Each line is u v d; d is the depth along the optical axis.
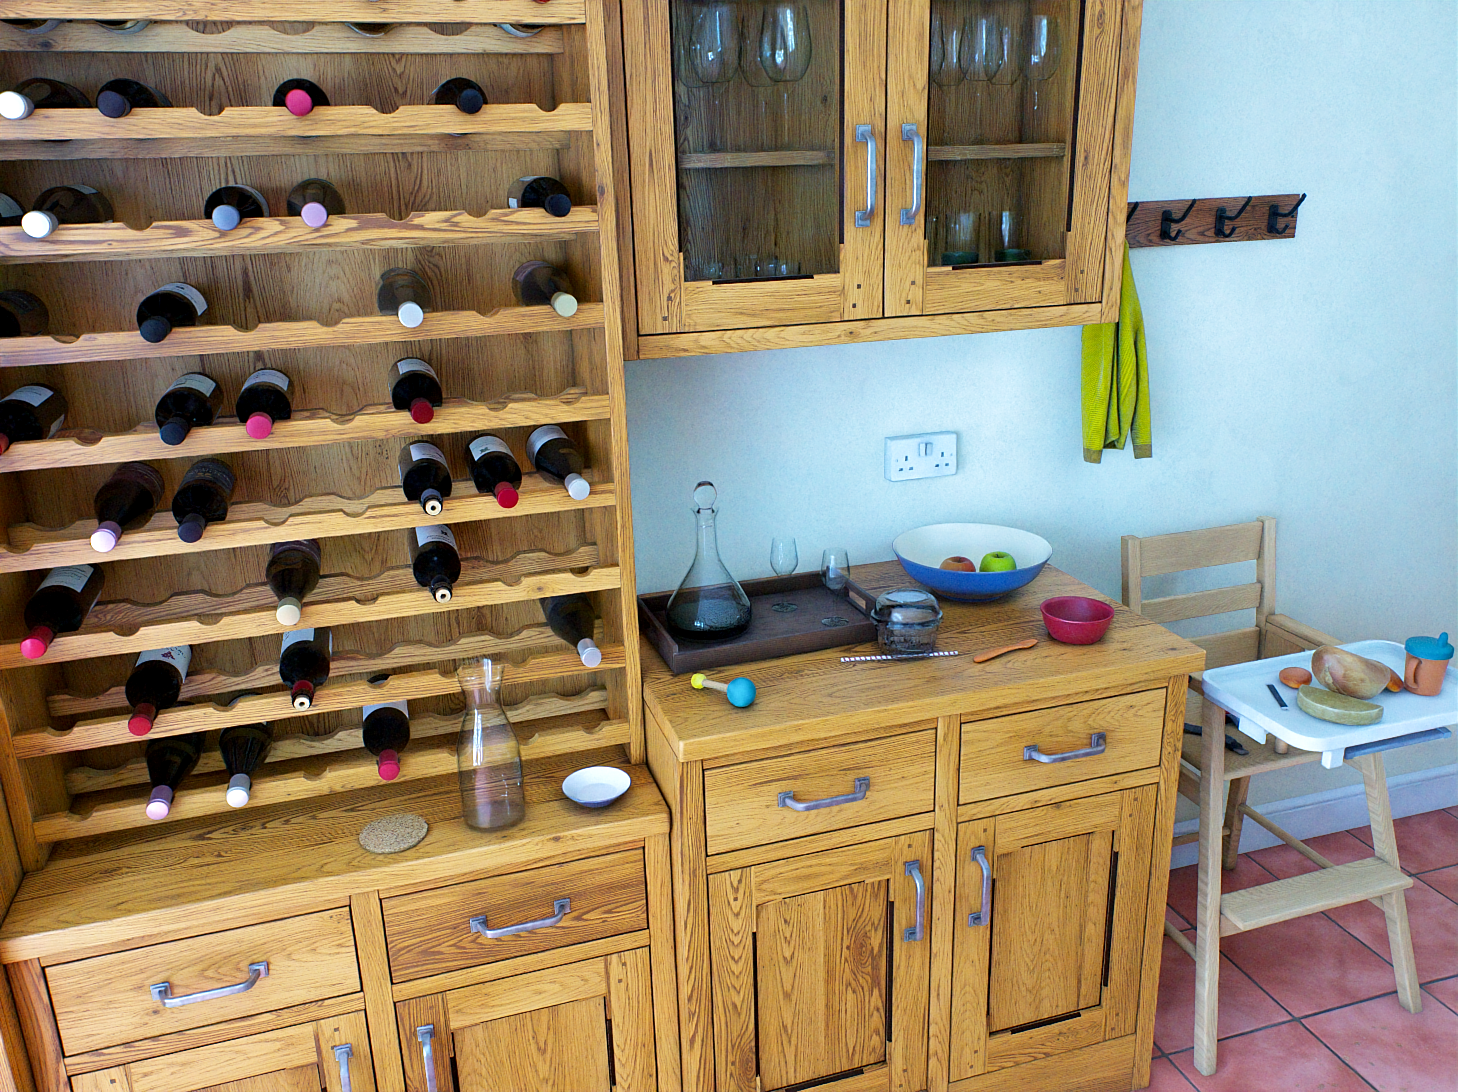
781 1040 1.963
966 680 1.875
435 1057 1.830
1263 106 2.398
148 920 1.605
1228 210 2.423
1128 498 2.580
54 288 1.761
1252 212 2.442
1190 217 2.401
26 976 1.599
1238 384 2.580
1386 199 2.555
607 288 1.708
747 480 2.294
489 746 1.861
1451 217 2.621
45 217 1.444
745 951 1.877
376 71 1.806
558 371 2.023
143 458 1.587
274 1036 1.736
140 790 1.918
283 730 2.060
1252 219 2.447
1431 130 2.538
